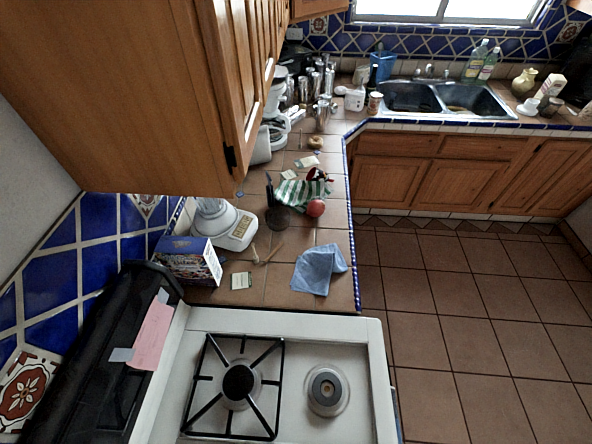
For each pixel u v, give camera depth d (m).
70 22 0.315
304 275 0.917
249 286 0.888
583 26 1.725
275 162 1.318
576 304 1.828
